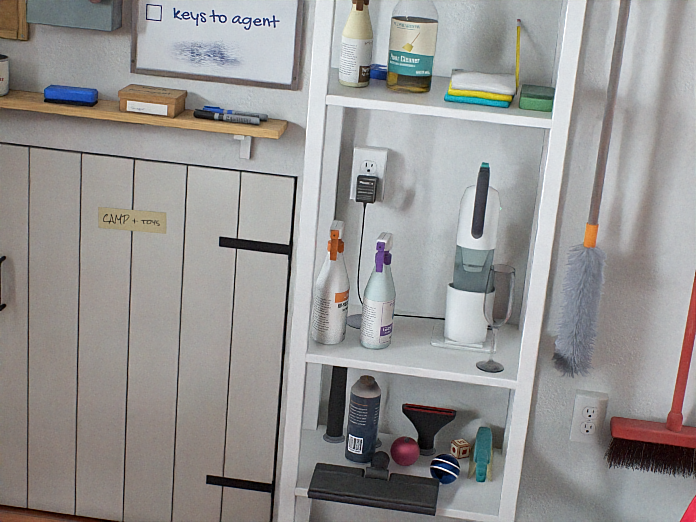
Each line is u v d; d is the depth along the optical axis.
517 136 2.858
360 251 2.931
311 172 2.599
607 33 2.765
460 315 2.803
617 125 2.822
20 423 3.248
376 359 2.725
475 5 2.783
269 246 3.015
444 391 3.067
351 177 2.936
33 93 2.953
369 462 2.950
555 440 3.068
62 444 3.251
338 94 2.561
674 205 2.859
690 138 2.810
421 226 2.950
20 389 3.218
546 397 3.038
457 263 2.966
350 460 2.948
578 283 2.840
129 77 2.932
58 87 2.885
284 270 3.030
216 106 2.926
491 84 2.581
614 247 2.906
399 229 2.959
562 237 2.915
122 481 3.261
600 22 2.760
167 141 2.967
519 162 2.875
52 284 3.119
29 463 3.280
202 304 3.084
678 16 2.735
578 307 2.860
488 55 2.812
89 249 3.079
